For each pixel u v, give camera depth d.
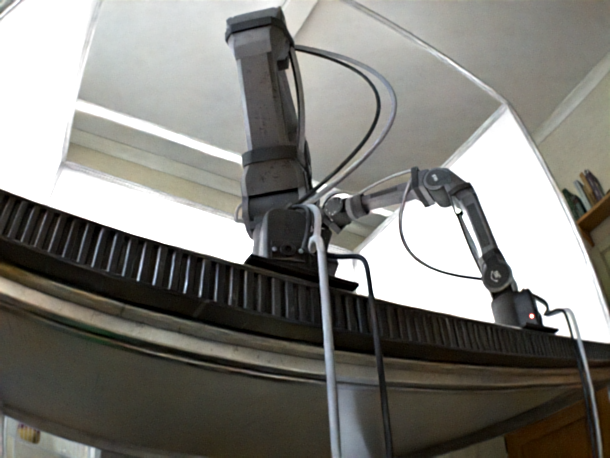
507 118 1.427
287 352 0.388
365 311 0.404
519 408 0.899
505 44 2.177
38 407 0.794
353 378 0.398
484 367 0.501
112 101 2.382
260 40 0.536
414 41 1.230
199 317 0.338
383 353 0.433
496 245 0.769
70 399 0.662
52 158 1.326
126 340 0.316
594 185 2.022
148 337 0.317
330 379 0.301
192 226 1.727
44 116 1.006
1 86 0.577
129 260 0.306
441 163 2.942
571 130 2.447
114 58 2.149
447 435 1.048
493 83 2.406
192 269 0.332
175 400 0.597
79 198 1.504
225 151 1.581
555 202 1.150
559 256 1.087
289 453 1.060
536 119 2.621
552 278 1.089
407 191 0.948
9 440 1.294
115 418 0.754
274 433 0.802
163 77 2.297
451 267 1.503
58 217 0.295
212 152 1.581
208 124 2.596
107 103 2.388
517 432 1.624
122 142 2.643
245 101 0.540
